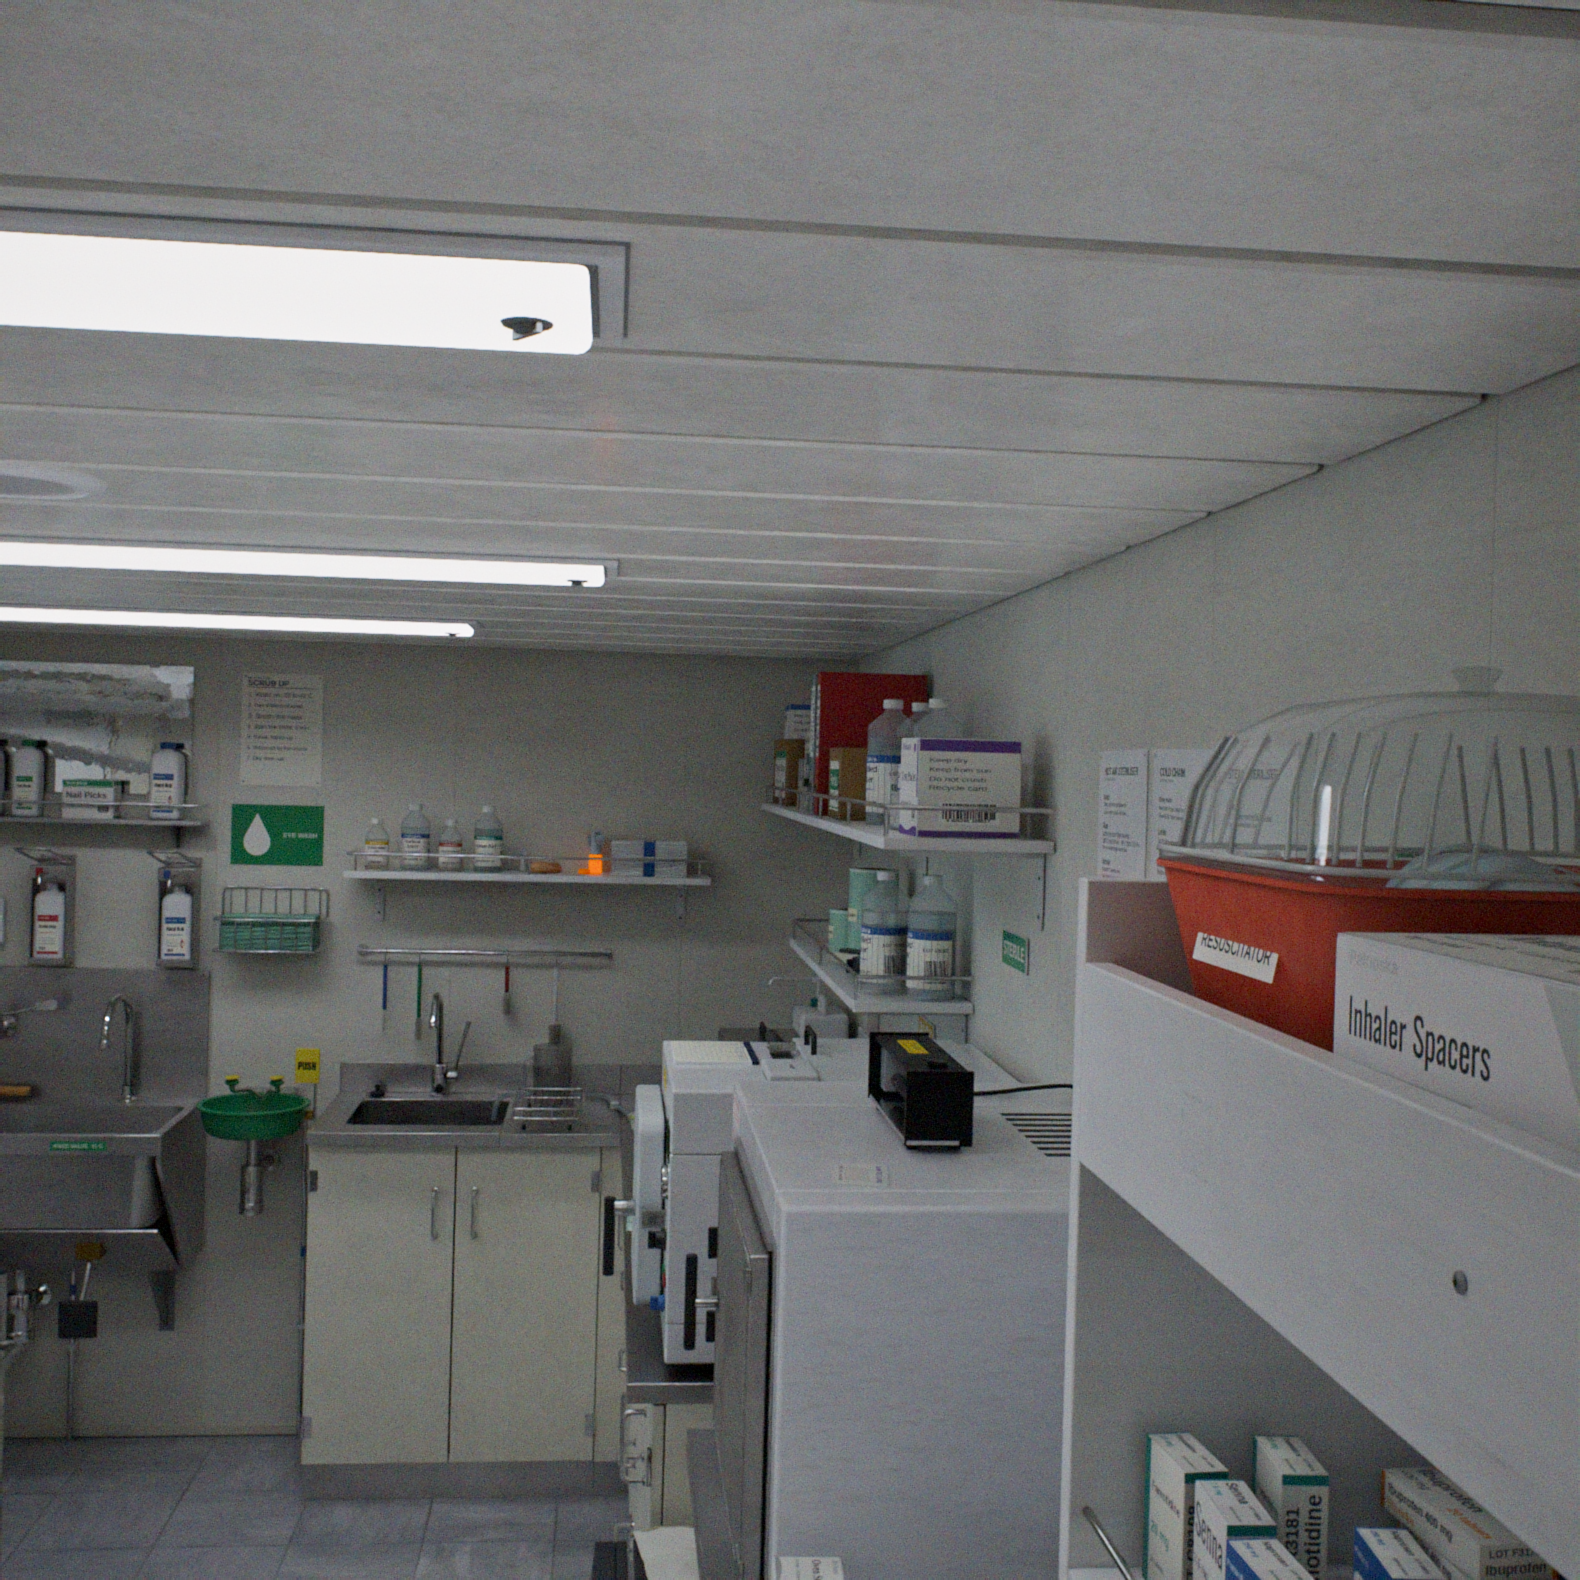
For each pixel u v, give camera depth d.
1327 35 0.682
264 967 4.594
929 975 3.143
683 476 1.777
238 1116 4.247
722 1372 1.933
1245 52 0.700
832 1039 2.989
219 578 2.972
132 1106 4.455
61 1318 4.116
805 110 0.775
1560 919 0.780
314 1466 4.213
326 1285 4.147
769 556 2.440
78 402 1.481
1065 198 0.884
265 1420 4.608
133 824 4.454
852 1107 2.047
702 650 4.522
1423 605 1.431
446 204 0.948
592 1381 4.214
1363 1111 0.650
